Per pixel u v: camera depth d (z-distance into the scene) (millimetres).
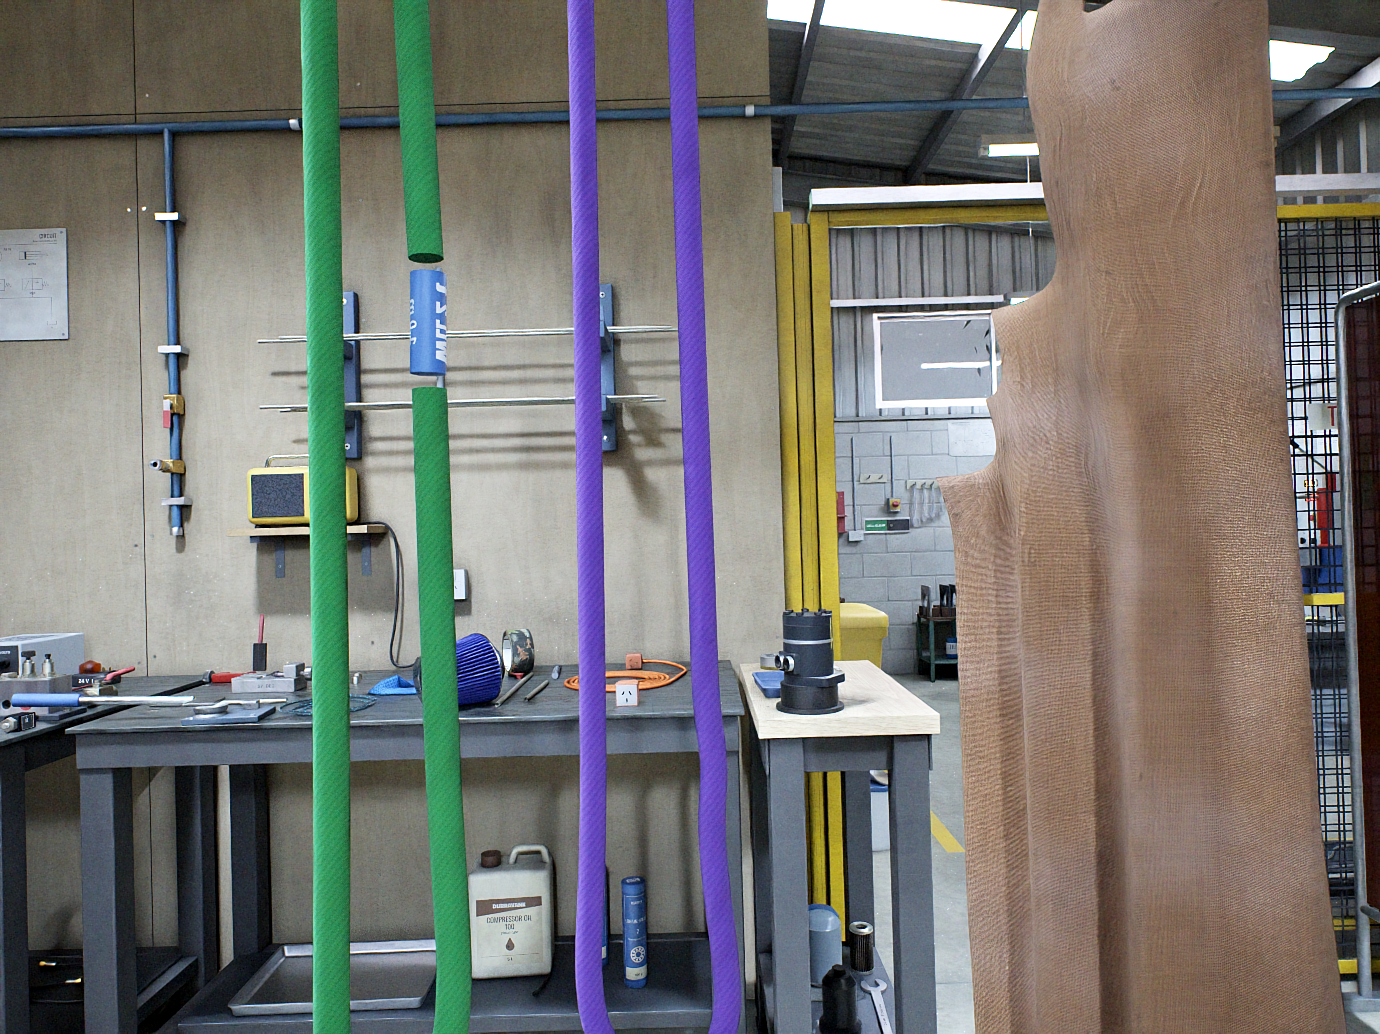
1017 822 594
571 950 2220
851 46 5678
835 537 2396
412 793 2361
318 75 526
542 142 2380
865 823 2196
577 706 1781
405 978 2095
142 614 2368
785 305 2404
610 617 2365
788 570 2395
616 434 2360
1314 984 443
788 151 7270
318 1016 520
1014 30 4996
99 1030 1712
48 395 2375
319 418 524
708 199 2377
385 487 2370
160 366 2375
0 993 1614
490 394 2373
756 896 2195
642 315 2374
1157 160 495
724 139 2379
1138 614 479
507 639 2219
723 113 2347
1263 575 461
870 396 7380
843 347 7385
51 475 2373
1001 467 596
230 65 2384
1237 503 472
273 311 2376
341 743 526
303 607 2367
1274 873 457
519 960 2085
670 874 2357
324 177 527
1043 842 535
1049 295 551
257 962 2203
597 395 554
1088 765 527
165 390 2375
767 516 2367
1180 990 471
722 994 539
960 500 623
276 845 2360
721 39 2382
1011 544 603
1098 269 505
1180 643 482
